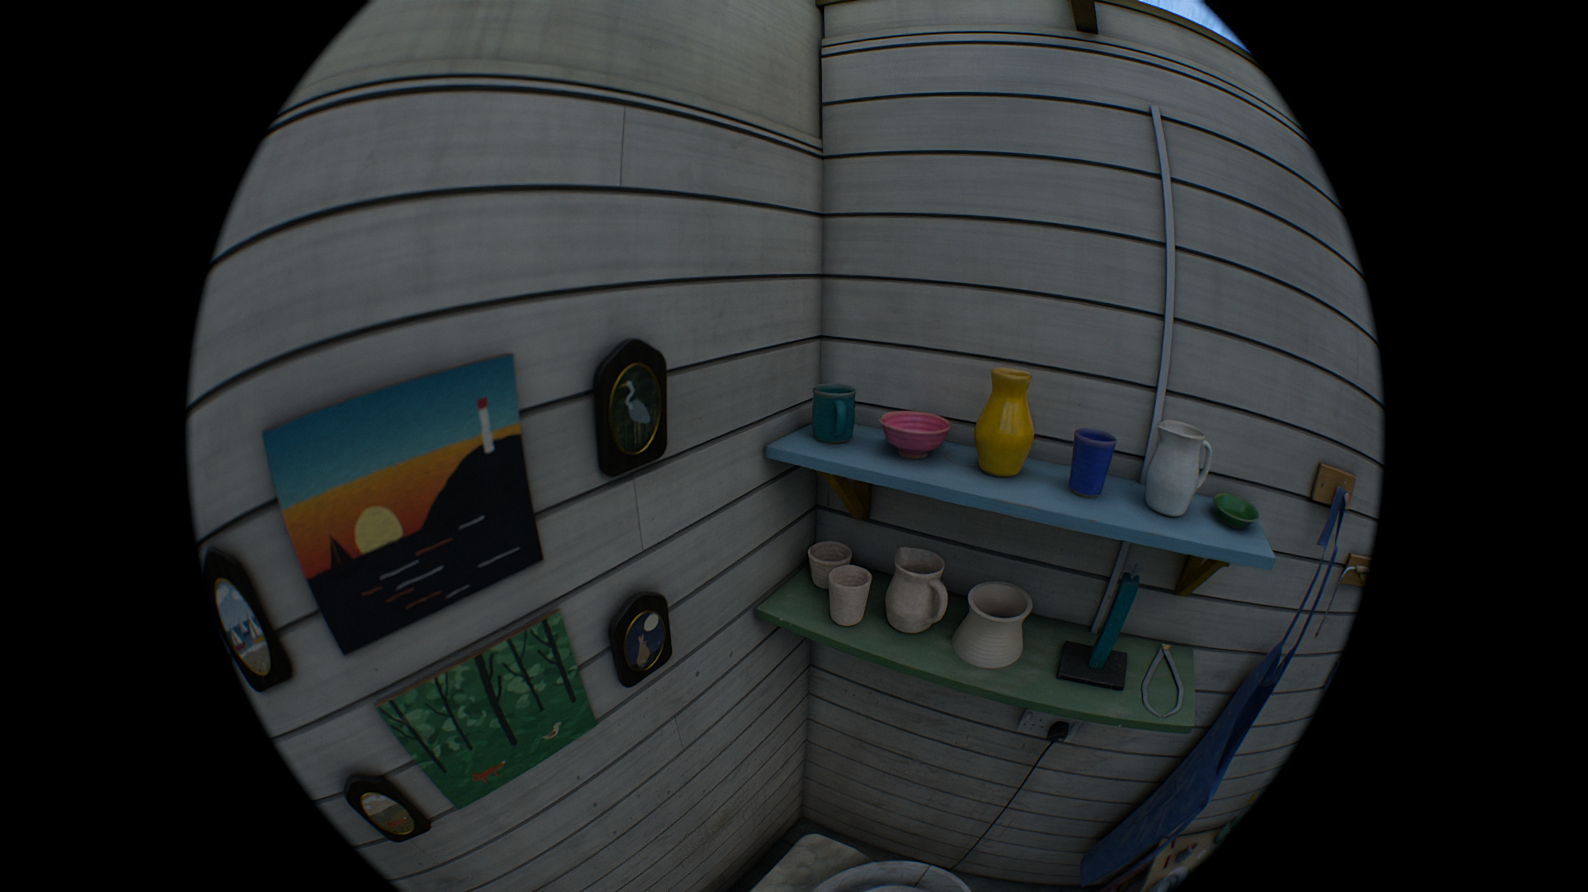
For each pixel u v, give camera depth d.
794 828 1.493
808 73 0.791
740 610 0.917
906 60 0.712
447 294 0.384
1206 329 0.568
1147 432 0.674
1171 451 0.557
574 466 0.560
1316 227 0.315
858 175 0.844
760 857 1.328
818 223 0.903
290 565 0.248
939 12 0.644
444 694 0.399
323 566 0.280
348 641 0.299
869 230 0.867
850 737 1.251
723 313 0.734
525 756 0.507
